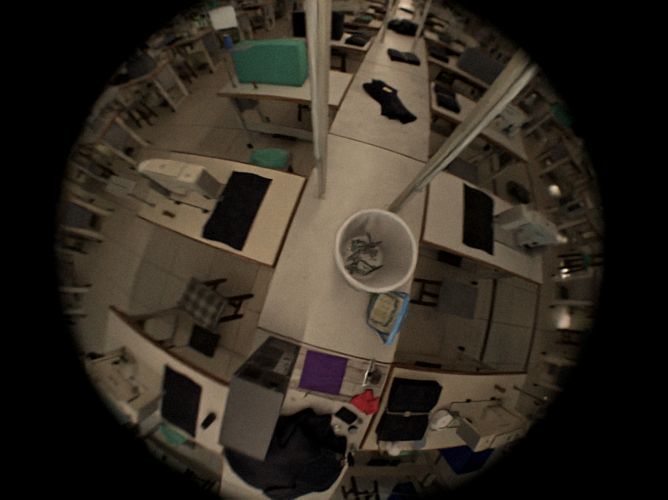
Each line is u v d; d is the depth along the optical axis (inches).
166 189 32.64
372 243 30.64
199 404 24.26
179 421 22.12
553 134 101.20
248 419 13.80
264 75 40.31
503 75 6.81
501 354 54.79
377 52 51.11
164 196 33.66
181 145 71.40
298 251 32.13
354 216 22.43
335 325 29.48
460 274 62.20
